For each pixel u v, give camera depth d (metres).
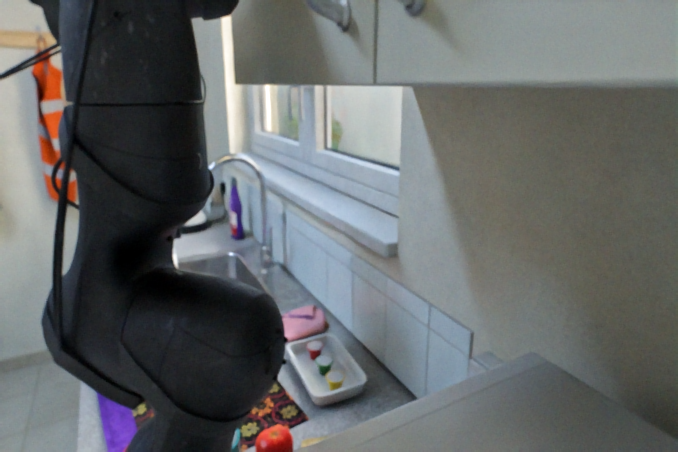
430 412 0.434
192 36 0.374
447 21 0.245
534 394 0.460
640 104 0.468
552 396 0.457
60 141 0.355
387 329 0.974
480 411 0.435
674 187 0.448
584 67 0.179
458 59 0.241
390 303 0.950
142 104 0.369
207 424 0.390
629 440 0.400
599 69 0.174
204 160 0.397
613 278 0.515
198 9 0.440
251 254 1.665
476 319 0.728
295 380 0.959
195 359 0.367
